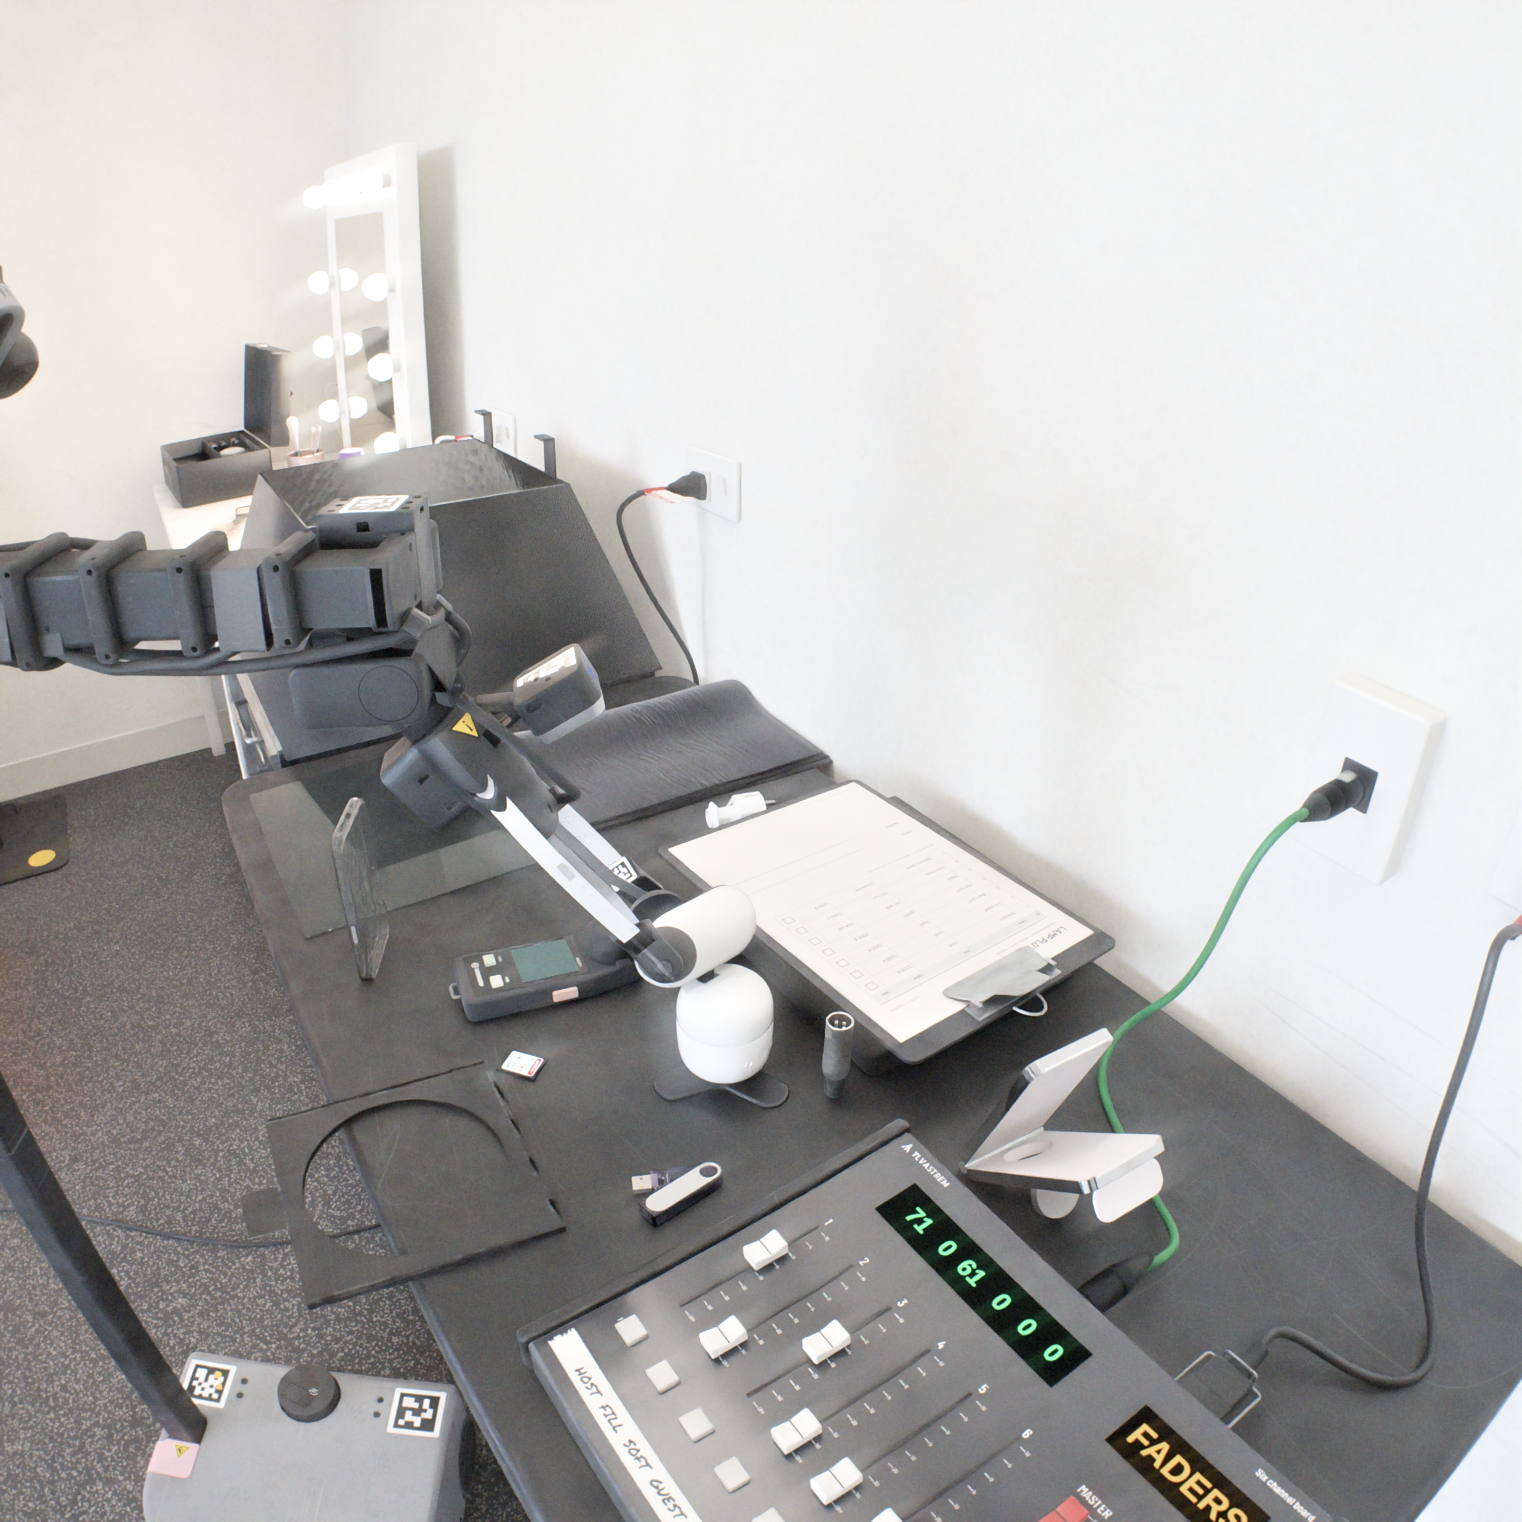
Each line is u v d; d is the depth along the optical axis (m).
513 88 1.481
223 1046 1.779
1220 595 0.724
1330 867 0.694
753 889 0.887
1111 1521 0.416
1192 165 0.636
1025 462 0.852
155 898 2.164
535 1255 0.624
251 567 0.480
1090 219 0.724
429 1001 0.834
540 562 1.316
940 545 0.966
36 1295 1.261
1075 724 0.879
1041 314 0.792
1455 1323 0.541
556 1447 0.507
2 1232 1.349
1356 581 0.628
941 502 0.950
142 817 2.459
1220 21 0.575
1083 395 0.781
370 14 2.011
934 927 0.843
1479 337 0.510
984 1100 0.749
